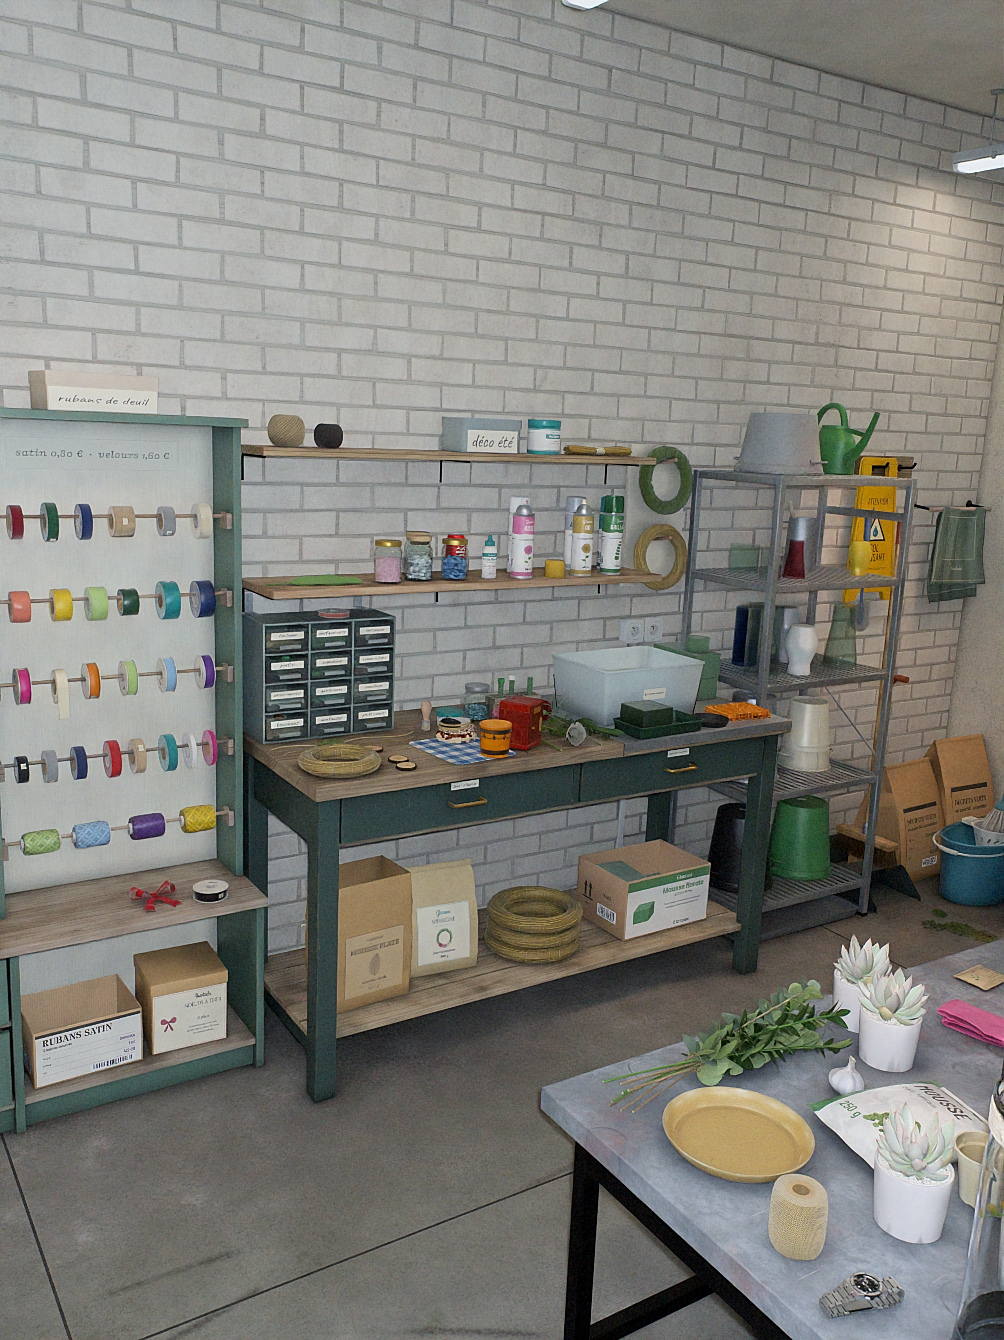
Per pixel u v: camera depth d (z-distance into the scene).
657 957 3.970
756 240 4.027
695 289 3.928
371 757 2.967
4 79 2.721
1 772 2.847
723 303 4.006
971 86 4.152
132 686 2.962
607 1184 1.966
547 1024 3.496
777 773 4.234
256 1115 2.986
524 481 3.713
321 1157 2.829
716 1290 1.748
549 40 3.452
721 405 4.094
